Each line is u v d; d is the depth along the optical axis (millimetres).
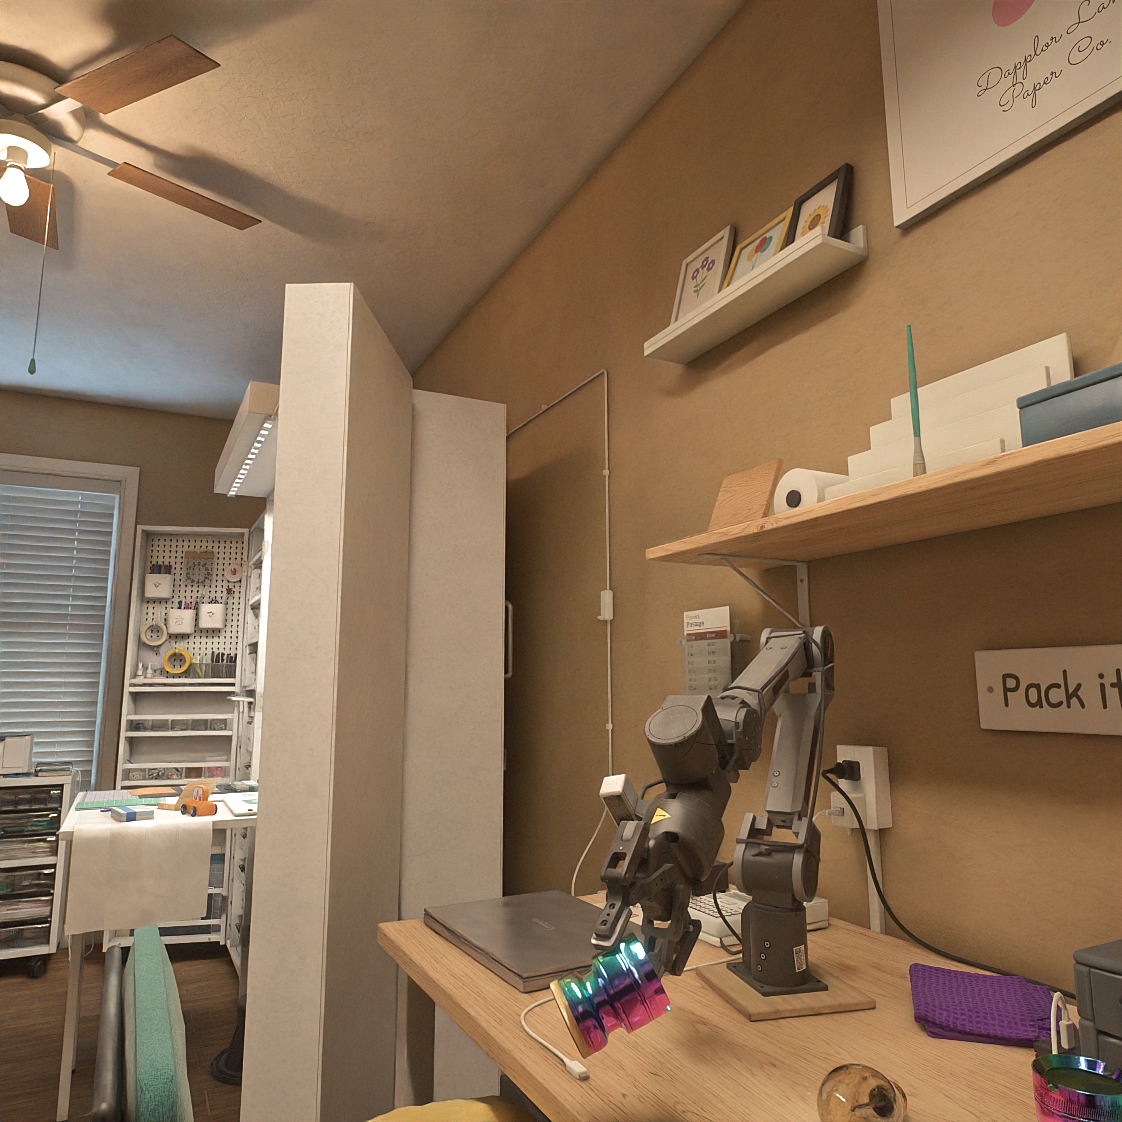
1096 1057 667
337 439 1392
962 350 1147
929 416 1092
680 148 1822
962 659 1113
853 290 1336
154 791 2680
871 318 1298
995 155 1102
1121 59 964
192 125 2003
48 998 2973
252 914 1273
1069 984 959
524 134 2040
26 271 2699
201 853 2099
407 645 1853
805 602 1377
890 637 1222
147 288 2817
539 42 1749
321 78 1850
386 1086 1594
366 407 1507
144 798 2531
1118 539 946
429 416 1958
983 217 1133
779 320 1490
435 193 2282
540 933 1098
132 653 3482
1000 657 1046
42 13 1669
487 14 1676
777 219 1489
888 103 1274
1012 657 1031
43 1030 2694
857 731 1264
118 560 3869
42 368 3515
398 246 2555
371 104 1933
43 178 2208
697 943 1128
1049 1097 565
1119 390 774
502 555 1993
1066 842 974
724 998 923
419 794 1817
